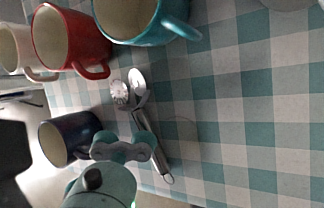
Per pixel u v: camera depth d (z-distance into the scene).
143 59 0.258
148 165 0.301
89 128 0.304
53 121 0.274
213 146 0.233
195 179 0.259
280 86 0.182
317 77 0.166
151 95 0.265
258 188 0.216
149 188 0.312
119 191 0.118
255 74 0.191
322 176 0.181
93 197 0.106
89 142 0.300
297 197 0.197
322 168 0.179
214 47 0.206
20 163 0.064
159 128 0.272
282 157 0.195
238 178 0.226
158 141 0.264
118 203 0.111
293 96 0.178
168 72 0.243
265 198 0.215
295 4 0.136
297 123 0.182
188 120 0.244
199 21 0.208
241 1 0.182
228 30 0.194
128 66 0.275
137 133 0.198
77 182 0.123
